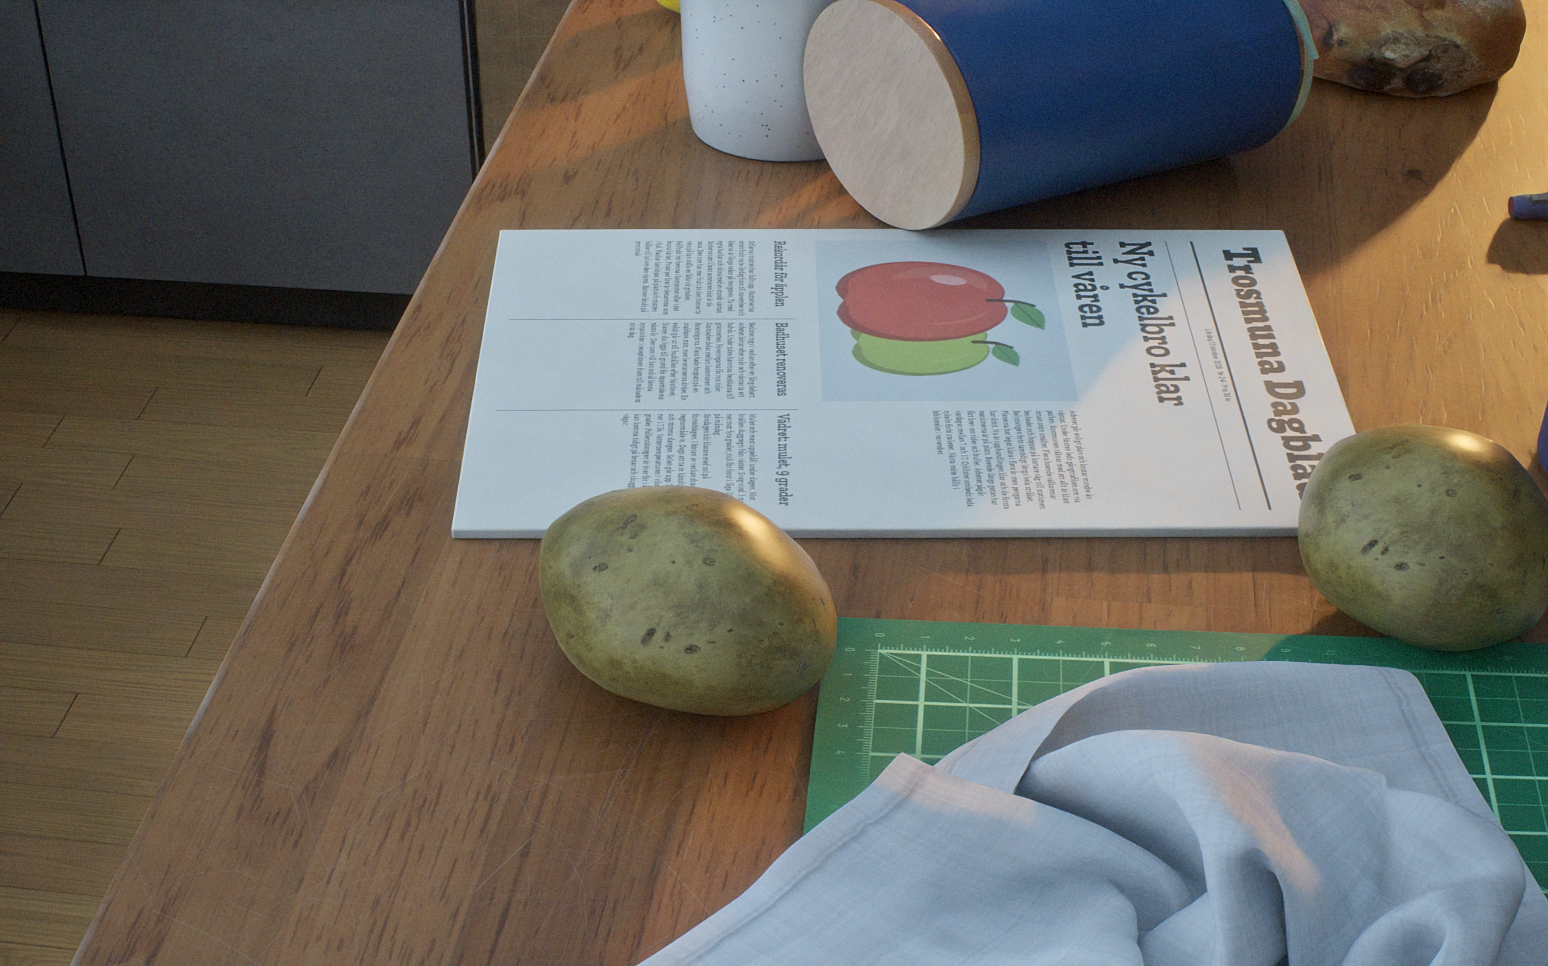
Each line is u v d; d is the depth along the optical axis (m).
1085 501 0.853
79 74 2.559
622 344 0.935
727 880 0.709
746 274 0.977
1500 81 1.134
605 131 1.087
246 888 0.705
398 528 0.848
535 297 0.963
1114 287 0.970
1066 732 0.733
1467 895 0.614
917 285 0.971
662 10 1.191
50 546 2.482
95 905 2.066
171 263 2.706
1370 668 0.762
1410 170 1.061
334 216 2.641
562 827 0.727
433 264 0.994
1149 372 0.920
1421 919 0.615
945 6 0.961
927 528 0.841
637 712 0.769
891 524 0.842
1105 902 0.676
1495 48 1.107
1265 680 0.749
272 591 0.819
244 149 2.598
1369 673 0.759
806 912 0.693
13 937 2.033
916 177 0.984
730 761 0.751
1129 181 1.051
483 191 1.043
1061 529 0.841
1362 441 0.786
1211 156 1.032
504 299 0.962
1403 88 1.113
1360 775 0.676
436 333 0.950
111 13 2.507
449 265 0.992
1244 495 0.856
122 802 2.172
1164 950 0.663
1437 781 0.737
